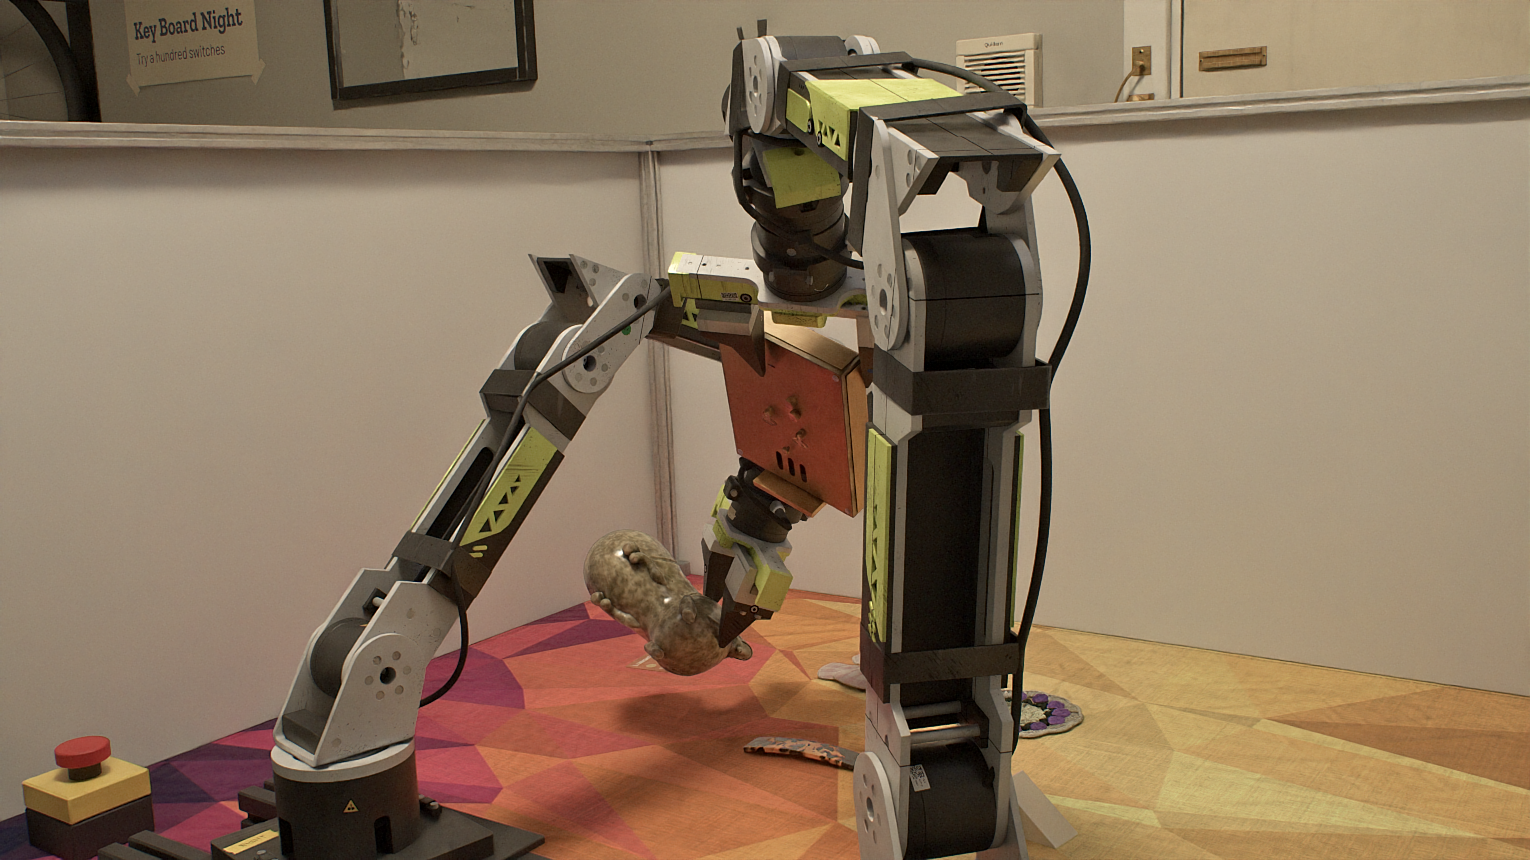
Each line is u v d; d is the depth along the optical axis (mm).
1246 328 1439
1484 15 1519
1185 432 1491
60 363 1209
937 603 725
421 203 1525
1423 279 1341
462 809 1181
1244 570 1478
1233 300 1442
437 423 1562
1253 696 1372
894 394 656
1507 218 1294
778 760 1259
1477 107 1294
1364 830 1083
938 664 696
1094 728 1306
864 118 652
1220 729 1293
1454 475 1352
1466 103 1298
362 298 1468
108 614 1258
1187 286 1466
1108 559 1561
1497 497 1334
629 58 2206
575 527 1759
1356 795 1145
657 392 1860
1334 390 1401
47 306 1196
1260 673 1435
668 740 1315
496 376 1059
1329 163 1372
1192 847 1066
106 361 1242
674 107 2169
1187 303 1469
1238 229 1429
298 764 948
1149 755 1240
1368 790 1153
